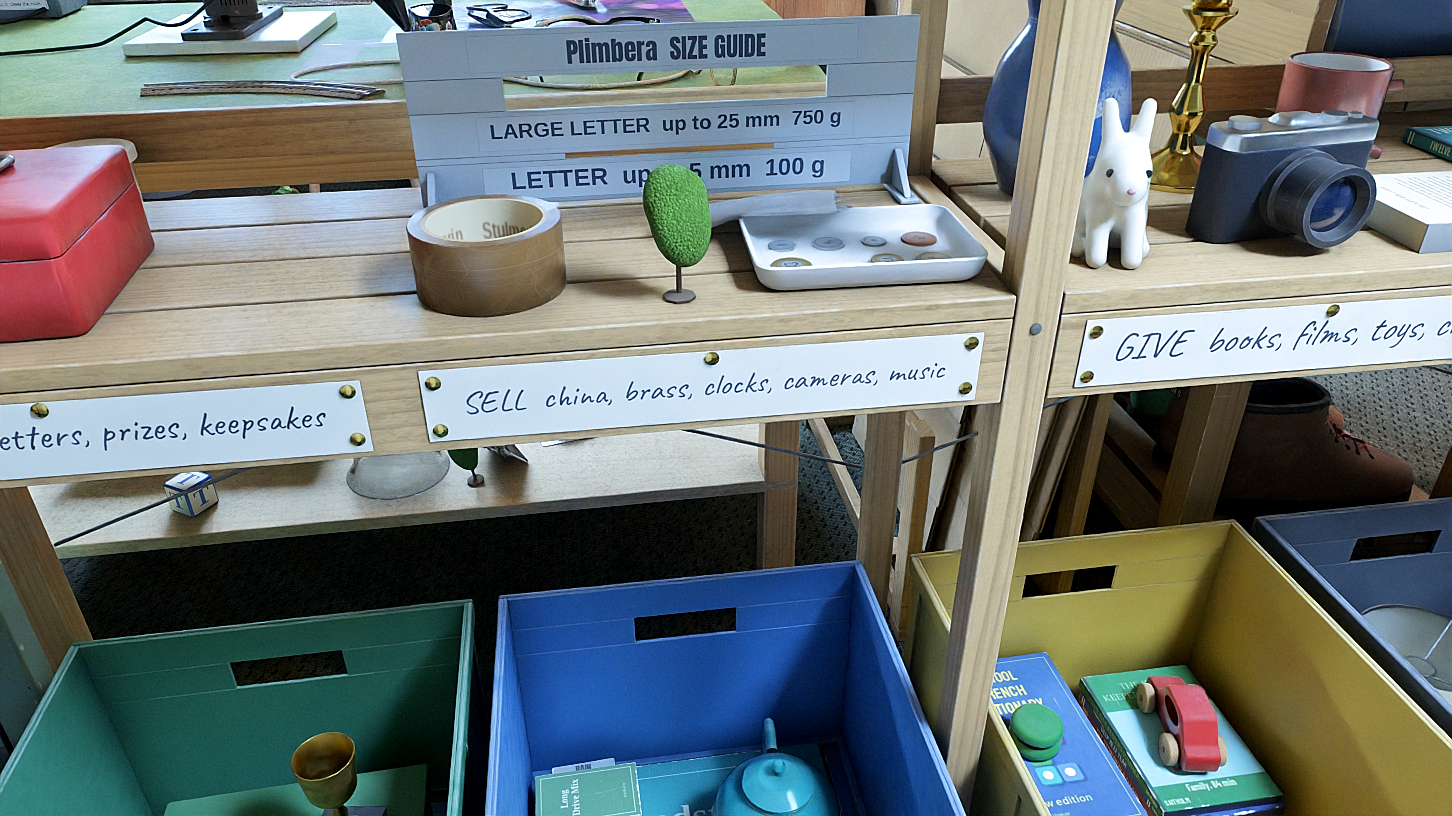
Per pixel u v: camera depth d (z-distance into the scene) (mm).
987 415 743
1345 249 741
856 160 848
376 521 1240
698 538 1581
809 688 1173
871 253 726
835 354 673
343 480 1305
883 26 796
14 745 1125
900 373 688
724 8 1521
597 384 657
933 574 1113
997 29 1429
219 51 1251
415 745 1125
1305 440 1315
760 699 1170
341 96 1061
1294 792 1080
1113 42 770
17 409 605
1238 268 711
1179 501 1250
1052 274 669
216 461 643
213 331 635
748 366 667
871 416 1049
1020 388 711
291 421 637
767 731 1099
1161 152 874
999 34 1422
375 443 655
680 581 1067
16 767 869
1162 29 1156
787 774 1012
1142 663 1243
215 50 1250
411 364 631
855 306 661
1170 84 920
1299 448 1321
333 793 880
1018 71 783
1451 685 1090
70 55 1255
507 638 1019
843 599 1111
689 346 654
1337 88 832
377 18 1464
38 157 689
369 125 831
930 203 842
